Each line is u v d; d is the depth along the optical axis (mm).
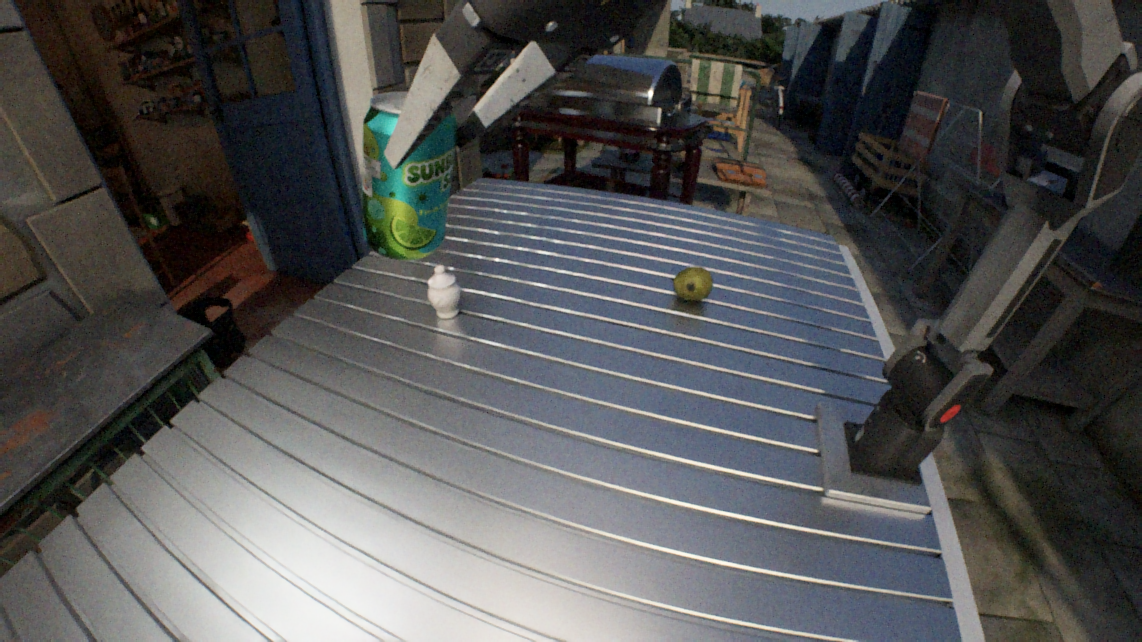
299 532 361
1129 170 162
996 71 2110
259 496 388
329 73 1417
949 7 2636
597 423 496
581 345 608
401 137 216
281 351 582
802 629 296
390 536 371
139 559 303
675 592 335
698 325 648
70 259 610
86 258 643
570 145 2122
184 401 936
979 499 1121
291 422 475
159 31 1945
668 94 1518
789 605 315
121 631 246
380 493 409
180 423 453
